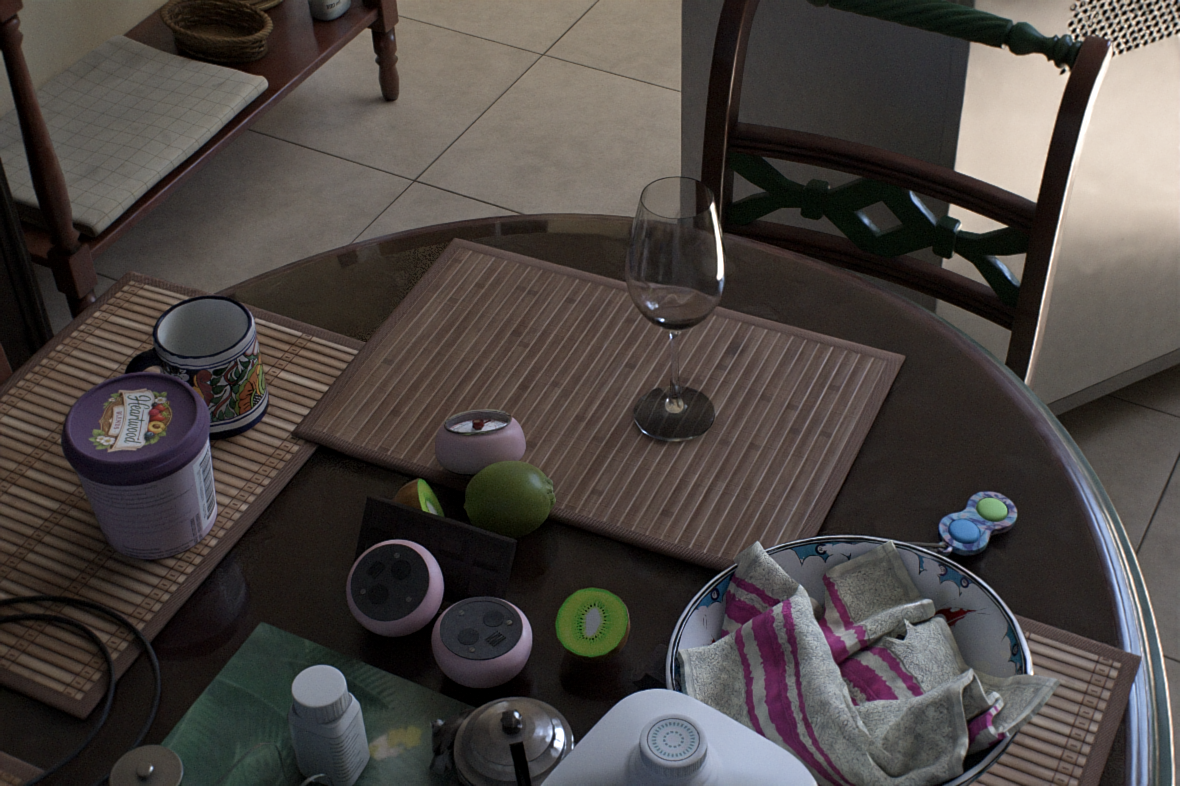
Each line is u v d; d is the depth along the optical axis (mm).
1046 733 1316
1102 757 1299
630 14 3523
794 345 1636
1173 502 2528
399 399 1599
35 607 1434
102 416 1430
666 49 3426
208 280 2956
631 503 1498
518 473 1450
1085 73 1839
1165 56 2164
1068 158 1859
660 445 1547
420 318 1677
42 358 1655
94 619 1423
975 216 2171
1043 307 1967
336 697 1240
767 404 1580
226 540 1481
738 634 1304
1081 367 2472
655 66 3384
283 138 3248
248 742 1326
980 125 2078
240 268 2977
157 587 1446
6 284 2450
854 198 2046
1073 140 1850
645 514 1488
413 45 3463
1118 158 2237
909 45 2091
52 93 2970
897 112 2163
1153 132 2240
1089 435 2630
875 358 1620
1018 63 2047
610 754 1042
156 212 3097
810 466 1522
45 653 1399
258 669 1376
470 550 1415
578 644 1357
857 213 2060
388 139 3236
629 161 3164
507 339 1654
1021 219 1932
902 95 2140
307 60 3062
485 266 1734
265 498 1515
